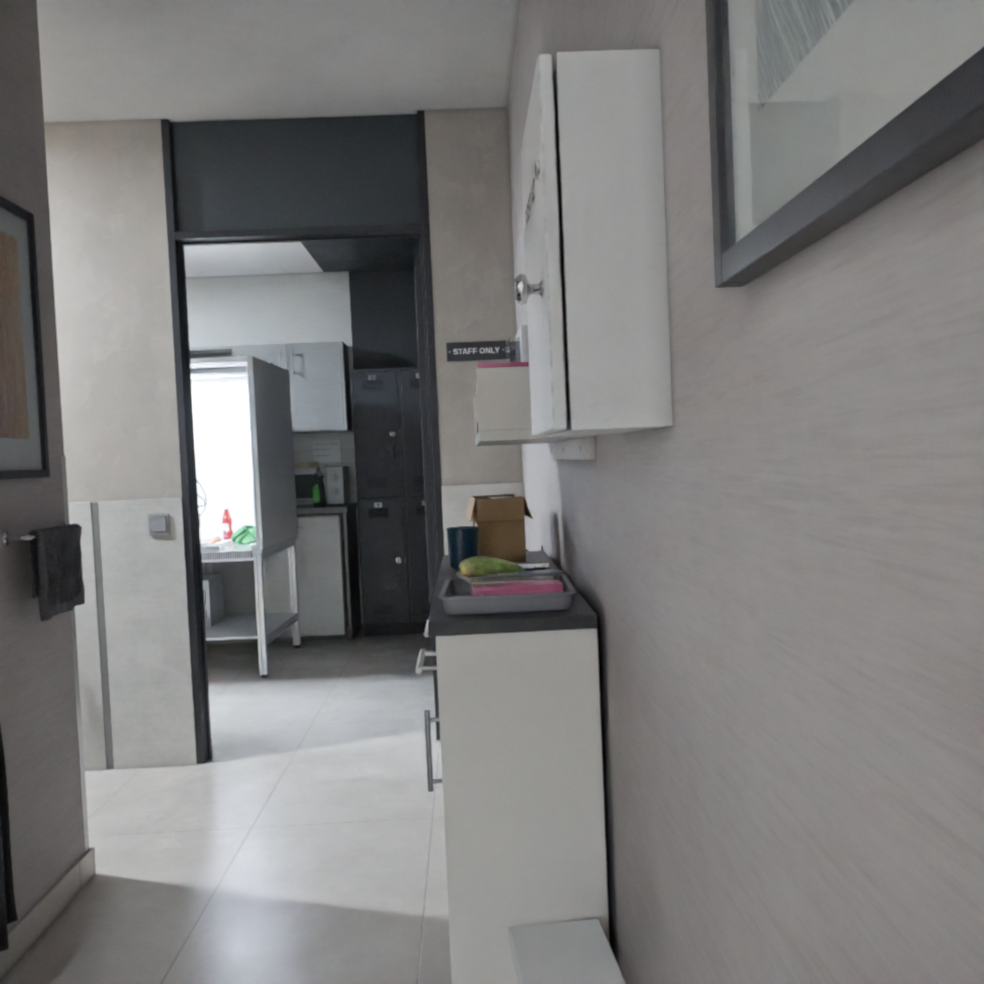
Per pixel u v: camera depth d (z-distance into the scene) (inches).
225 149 147.33
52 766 101.53
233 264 252.28
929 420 17.80
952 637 17.31
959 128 14.88
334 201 148.11
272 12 112.86
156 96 136.69
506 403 62.46
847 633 22.17
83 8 109.90
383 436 250.25
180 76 130.10
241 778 141.78
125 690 148.29
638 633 50.40
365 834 118.45
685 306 36.66
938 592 17.75
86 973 88.39
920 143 15.78
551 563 92.64
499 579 72.02
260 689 197.71
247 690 197.32
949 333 16.93
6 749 91.82
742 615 30.76
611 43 50.64
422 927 94.32
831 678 23.29
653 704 47.01
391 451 250.46
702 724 36.92
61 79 129.38
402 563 251.67
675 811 42.81
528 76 104.84
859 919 22.21
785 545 26.26
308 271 265.73
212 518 241.43
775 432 26.68
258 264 253.64
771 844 28.75
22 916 93.51
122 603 147.76
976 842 16.78
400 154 148.13
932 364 17.60
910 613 18.93
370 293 268.22
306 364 256.72
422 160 146.83
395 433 249.11
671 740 43.00
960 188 16.35
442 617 64.02
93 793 137.99
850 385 21.37
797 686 25.79
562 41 72.27
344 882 105.18
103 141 145.40
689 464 37.15
